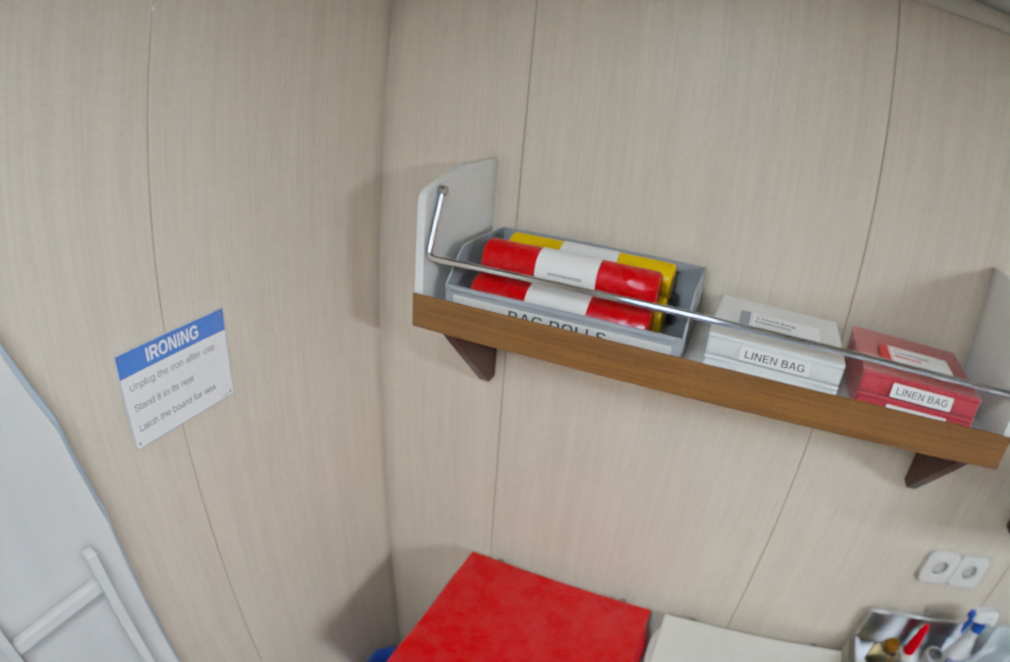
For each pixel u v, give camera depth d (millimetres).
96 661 552
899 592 967
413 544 1452
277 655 1057
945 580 905
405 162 1088
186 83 630
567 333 803
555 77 926
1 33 350
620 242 981
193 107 655
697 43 820
